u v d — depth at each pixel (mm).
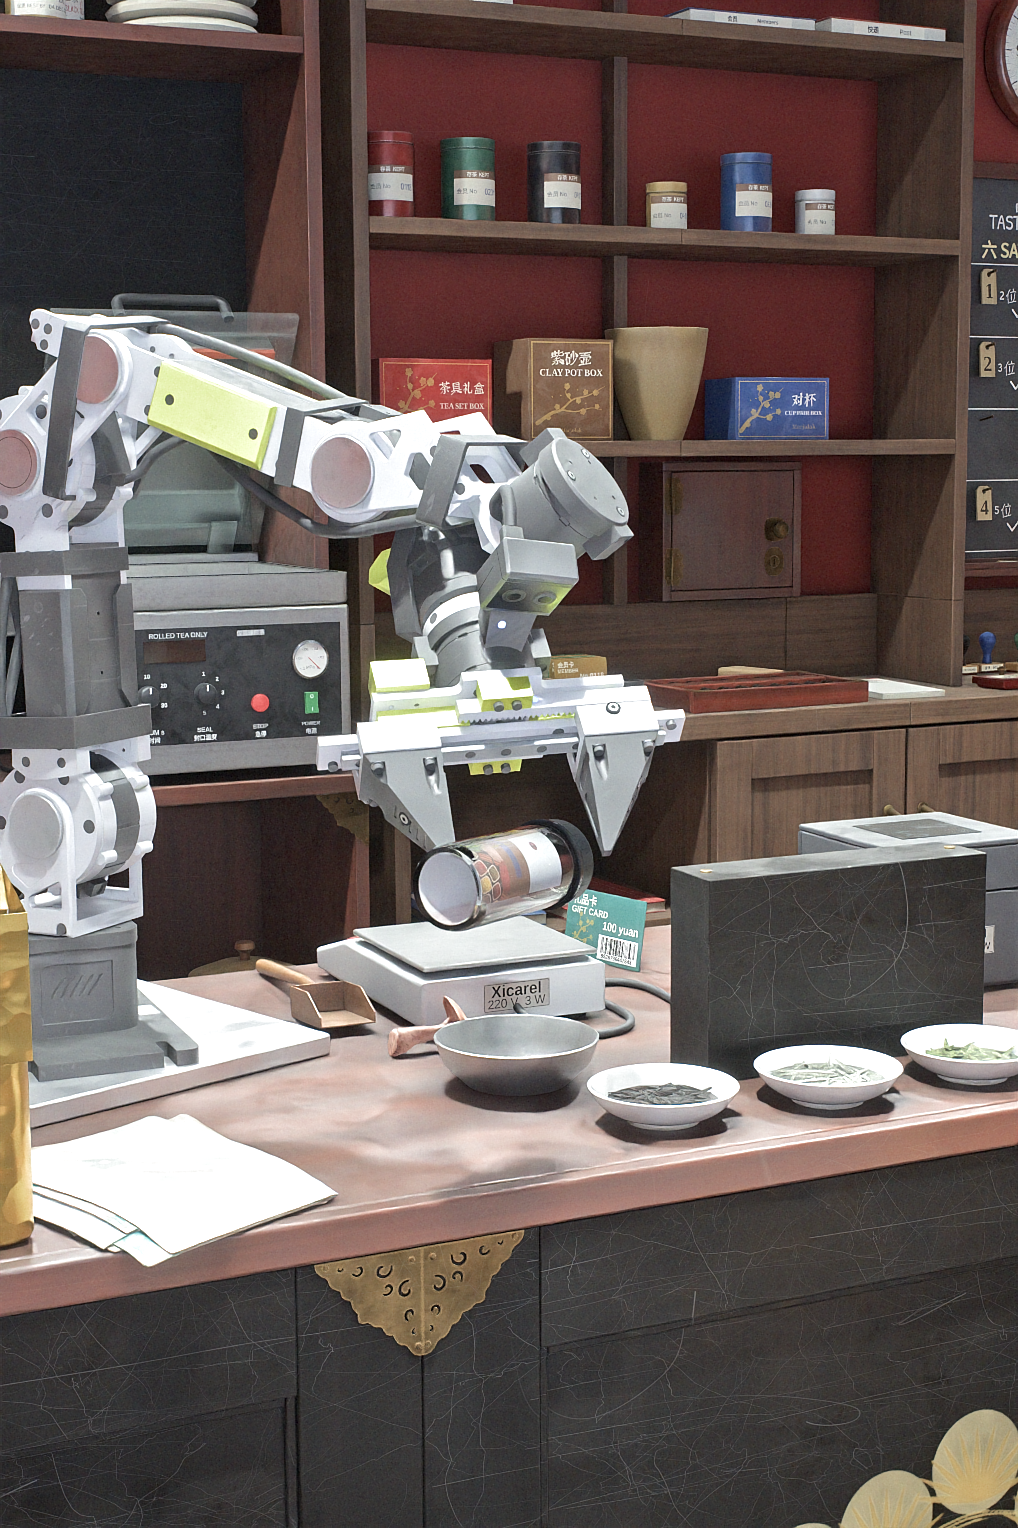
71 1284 1079
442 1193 1170
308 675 2684
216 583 2625
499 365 3089
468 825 3229
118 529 1406
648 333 3072
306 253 2771
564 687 1201
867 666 3480
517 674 1187
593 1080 1307
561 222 3014
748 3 3274
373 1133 1275
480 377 2971
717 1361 1257
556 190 3006
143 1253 1082
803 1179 1256
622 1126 1285
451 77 3092
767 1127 1281
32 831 1383
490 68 3115
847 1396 1299
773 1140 1257
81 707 1371
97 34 2625
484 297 3153
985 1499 1352
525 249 3084
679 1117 1257
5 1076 1080
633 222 3238
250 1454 1140
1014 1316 1345
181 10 2705
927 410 3320
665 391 3097
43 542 1363
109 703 1402
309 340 2781
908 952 1420
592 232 2971
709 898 1352
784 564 3328
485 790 3233
